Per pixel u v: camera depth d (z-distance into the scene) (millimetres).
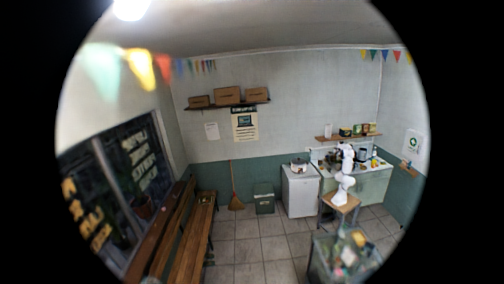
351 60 2318
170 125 2320
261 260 2108
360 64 2337
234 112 2574
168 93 2346
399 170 2231
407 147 1943
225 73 2372
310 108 2575
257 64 2336
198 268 1674
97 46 970
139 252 1342
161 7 686
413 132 1823
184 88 2433
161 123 2105
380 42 1996
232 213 3000
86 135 965
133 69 1542
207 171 2944
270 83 2433
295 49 2250
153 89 1927
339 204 2047
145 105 1732
